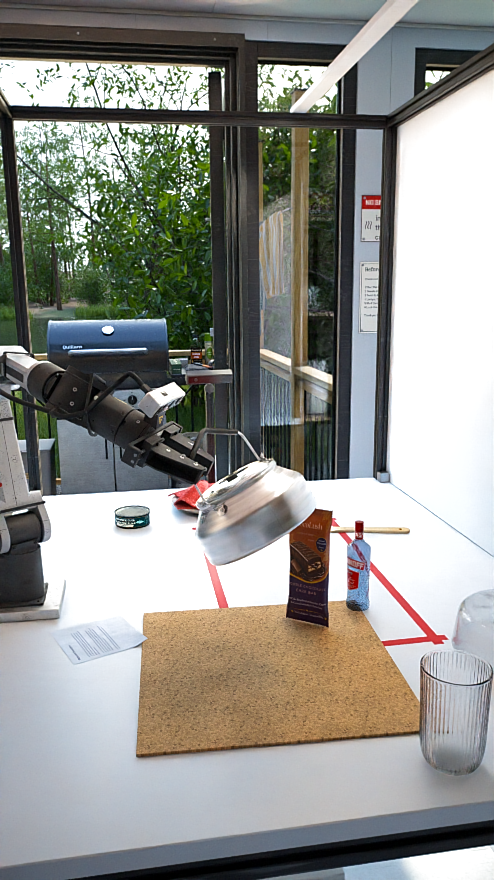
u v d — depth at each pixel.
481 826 0.769
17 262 1.746
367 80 2.238
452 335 1.568
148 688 0.966
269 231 3.806
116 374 3.948
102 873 0.692
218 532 0.940
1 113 1.632
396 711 0.906
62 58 2.105
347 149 2.285
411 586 1.296
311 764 0.813
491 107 1.359
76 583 1.329
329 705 0.921
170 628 1.137
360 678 0.983
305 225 3.391
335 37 2.195
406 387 1.843
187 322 6.533
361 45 1.292
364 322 2.401
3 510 1.167
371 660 1.031
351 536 1.562
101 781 0.790
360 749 0.839
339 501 1.822
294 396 3.563
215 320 2.446
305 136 3.304
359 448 2.499
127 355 3.948
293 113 1.771
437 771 0.799
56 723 0.897
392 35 2.222
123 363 3.944
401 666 1.022
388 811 0.739
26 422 1.826
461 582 1.310
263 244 3.834
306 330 3.501
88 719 0.905
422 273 1.710
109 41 2.038
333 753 0.832
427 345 1.701
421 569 1.374
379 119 1.810
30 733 0.878
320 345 6.826
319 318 6.862
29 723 0.898
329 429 3.081
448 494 1.626
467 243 1.480
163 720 0.893
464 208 1.485
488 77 1.365
